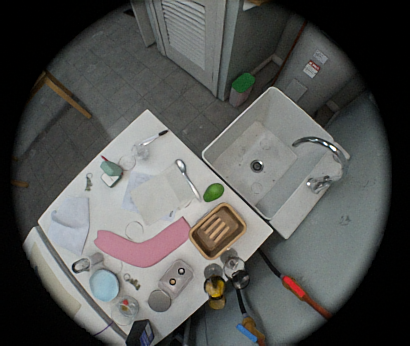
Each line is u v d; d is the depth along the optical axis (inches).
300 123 34.20
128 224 23.94
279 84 55.16
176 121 68.04
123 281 22.58
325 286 14.41
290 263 22.07
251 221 23.72
